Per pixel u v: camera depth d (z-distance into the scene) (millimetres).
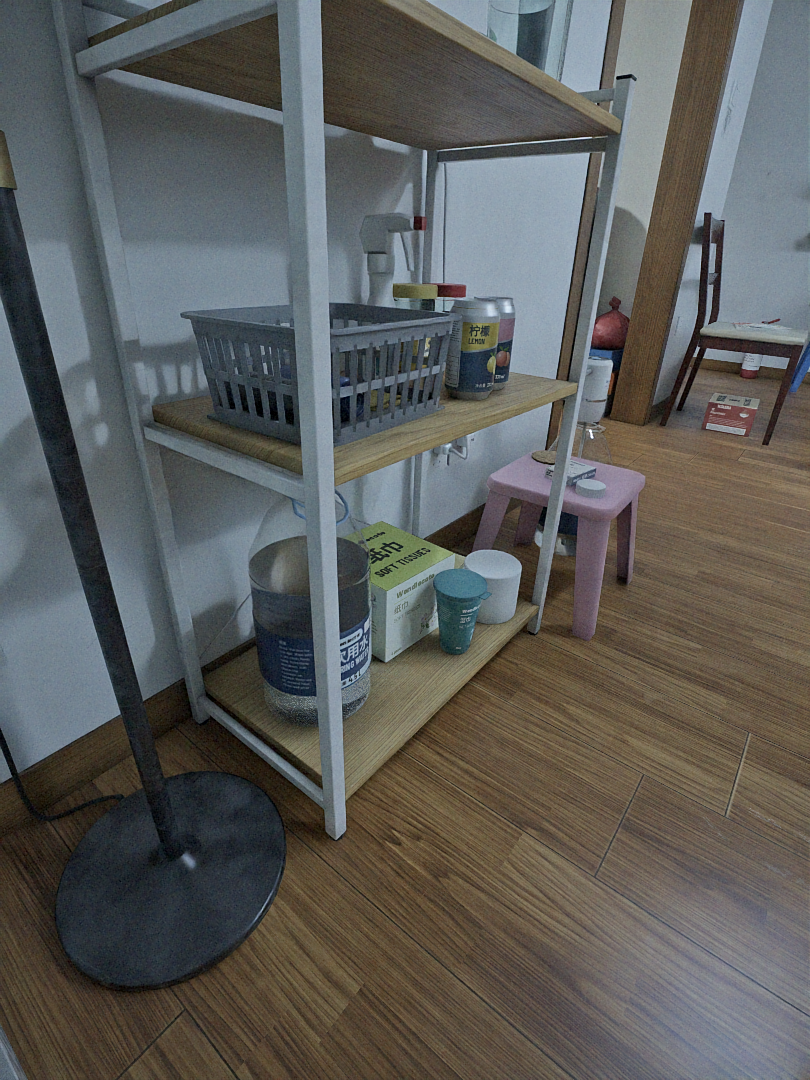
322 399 429
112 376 612
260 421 546
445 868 662
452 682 849
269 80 532
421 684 842
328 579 506
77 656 684
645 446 2241
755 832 715
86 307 569
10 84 464
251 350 627
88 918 577
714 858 682
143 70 509
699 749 839
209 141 613
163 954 550
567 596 1214
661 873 663
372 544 949
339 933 593
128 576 706
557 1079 488
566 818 727
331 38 422
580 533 1028
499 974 562
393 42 426
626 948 587
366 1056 499
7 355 527
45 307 540
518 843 694
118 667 488
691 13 1899
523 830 710
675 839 704
